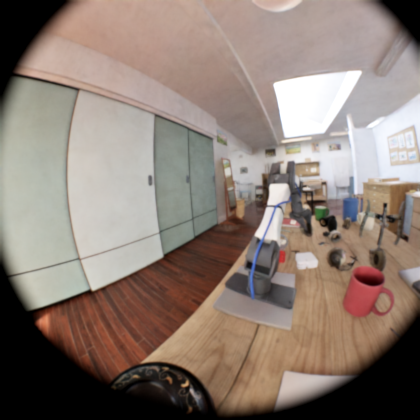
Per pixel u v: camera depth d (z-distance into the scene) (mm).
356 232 509
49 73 441
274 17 732
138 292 935
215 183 3162
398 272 174
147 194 1533
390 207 1185
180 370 79
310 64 1285
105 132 1079
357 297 151
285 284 302
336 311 175
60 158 714
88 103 876
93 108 932
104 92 987
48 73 433
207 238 2327
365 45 691
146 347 425
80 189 863
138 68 1240
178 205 2028
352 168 4192
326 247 464
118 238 1143
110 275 968
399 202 1099
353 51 852
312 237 584
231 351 143
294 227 752
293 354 115
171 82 1655
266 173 5460
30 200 463
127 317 625
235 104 2461
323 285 274
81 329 350
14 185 343
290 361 103
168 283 1132
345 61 1053
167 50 1085
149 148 1583
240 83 1824
